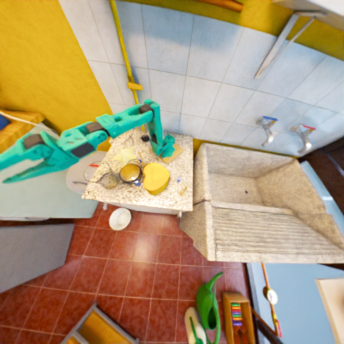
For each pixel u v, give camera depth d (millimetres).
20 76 379
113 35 270
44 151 139
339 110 370
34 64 342
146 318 741
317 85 315
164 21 242
